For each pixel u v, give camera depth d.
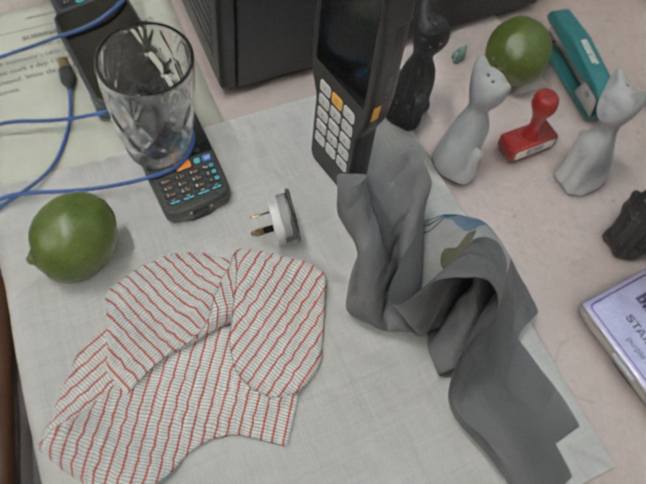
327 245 0.580
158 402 0.492
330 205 0.602
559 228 0.609
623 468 0.502
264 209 0.594
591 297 0.575
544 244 0.599
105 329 0.523
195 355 0.516
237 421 0.493
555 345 0.549
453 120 0.666
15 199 0.571
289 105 0.658
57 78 0.654
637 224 0.565
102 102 0.618
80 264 0.507
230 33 0.598
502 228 0.604
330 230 0.588
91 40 0.655
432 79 0.623
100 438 0.466
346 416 0.505
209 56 0.652
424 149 0.644
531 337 0.550
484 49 0.720
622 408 0.526
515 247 0.595
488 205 0.616
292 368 0.513
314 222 0.591
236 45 0.616
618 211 0.624
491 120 0.669
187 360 0.513
